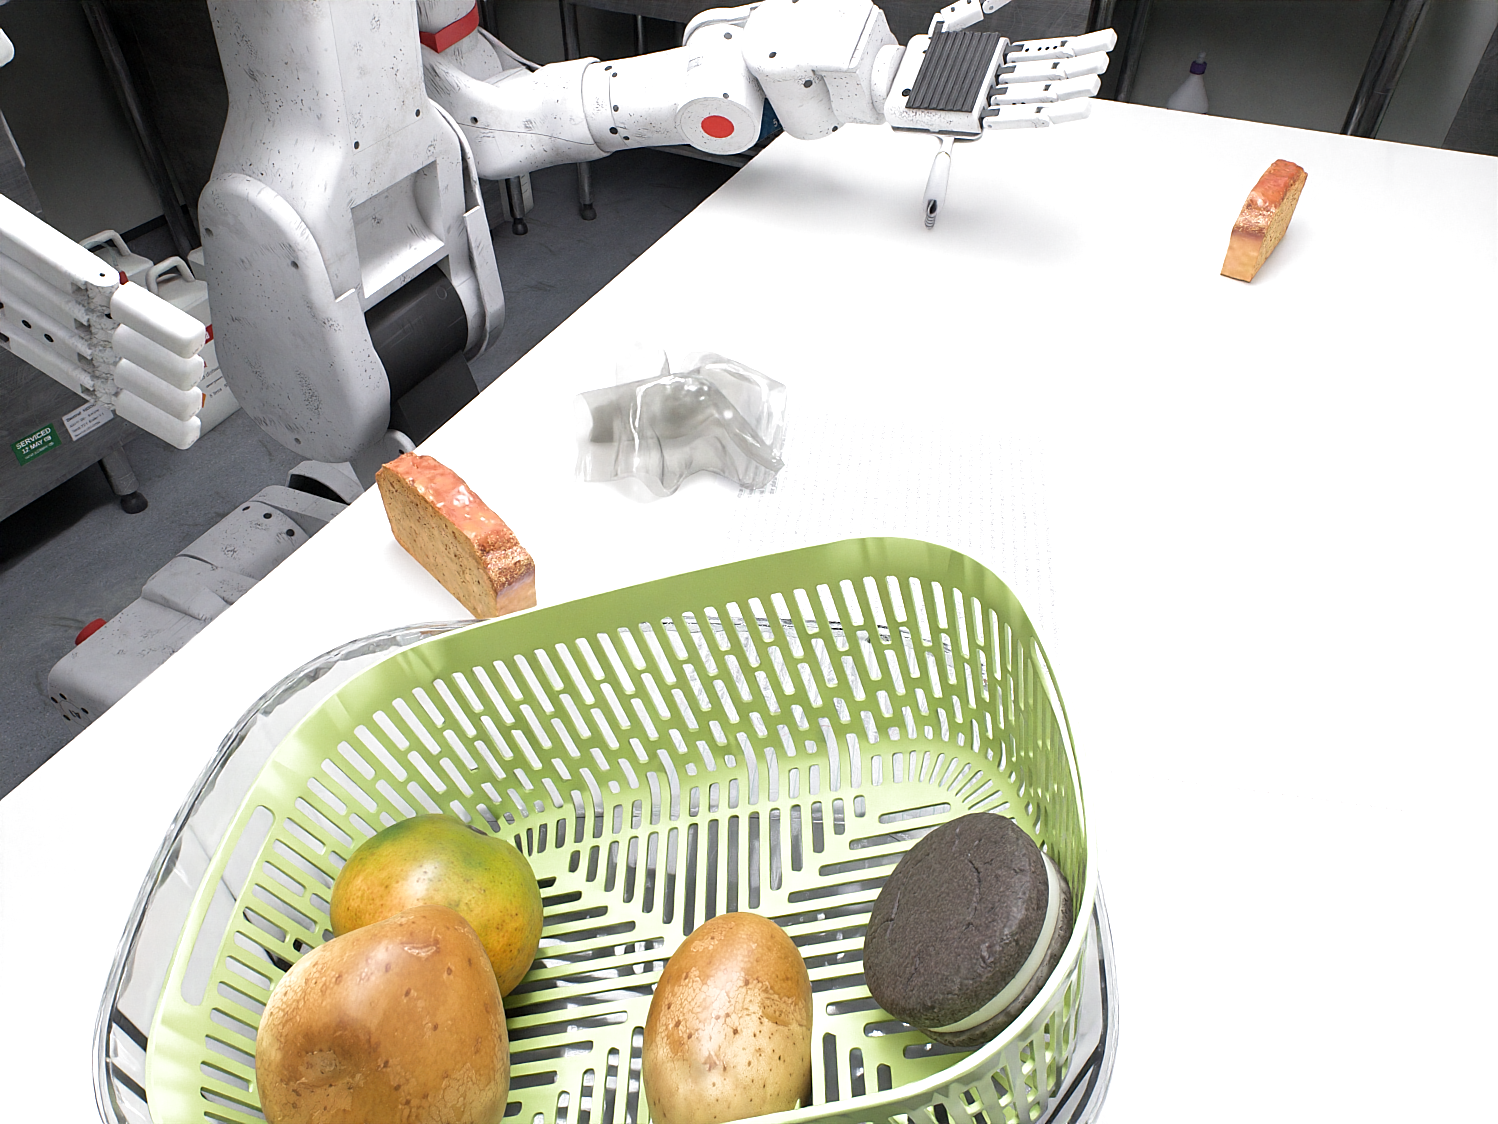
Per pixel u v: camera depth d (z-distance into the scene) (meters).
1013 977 0.324
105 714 0.558
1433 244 0.969
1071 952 0.266
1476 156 1.117
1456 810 0.523
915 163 1.098
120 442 1.820
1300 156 1.117
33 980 0.453
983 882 0.342
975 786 0.431
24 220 0.378
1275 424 0.761
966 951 0.329
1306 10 2.373
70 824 0.509
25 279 0.390
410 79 0.842
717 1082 0.347
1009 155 1.115
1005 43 0.865
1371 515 0.687
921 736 0.451
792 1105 0.362
